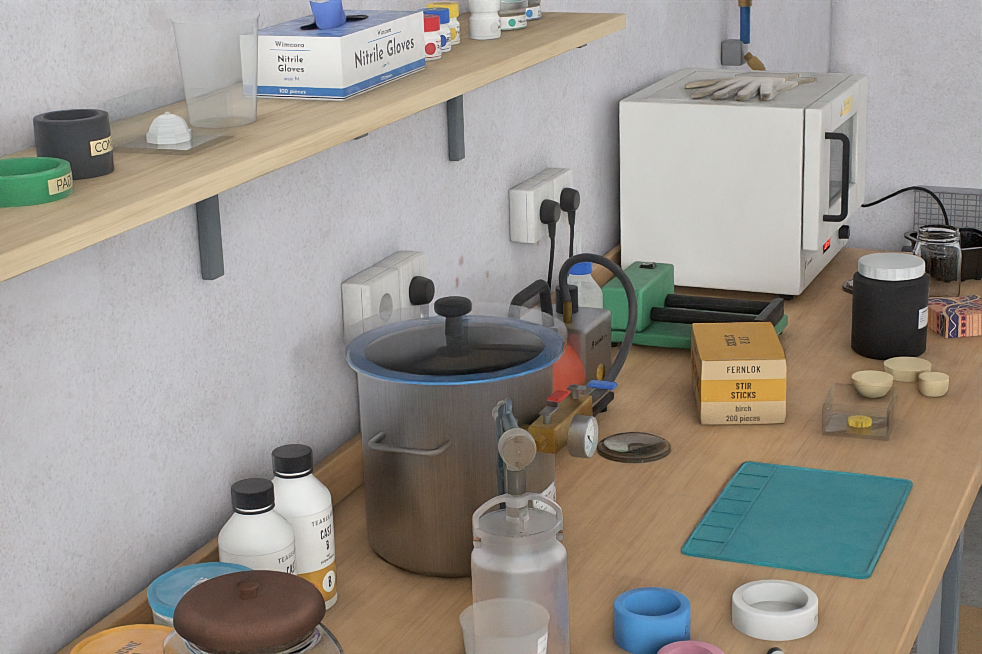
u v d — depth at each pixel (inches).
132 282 71.55
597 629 73.63
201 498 77.89
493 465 77.16
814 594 73.63
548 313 94.25
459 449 76.62
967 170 181.54
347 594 77.59
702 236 119.02
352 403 90.50
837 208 120.45
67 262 67.47
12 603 66.23
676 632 71.24
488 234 104.81
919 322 105.53
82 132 58.55
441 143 97.60
